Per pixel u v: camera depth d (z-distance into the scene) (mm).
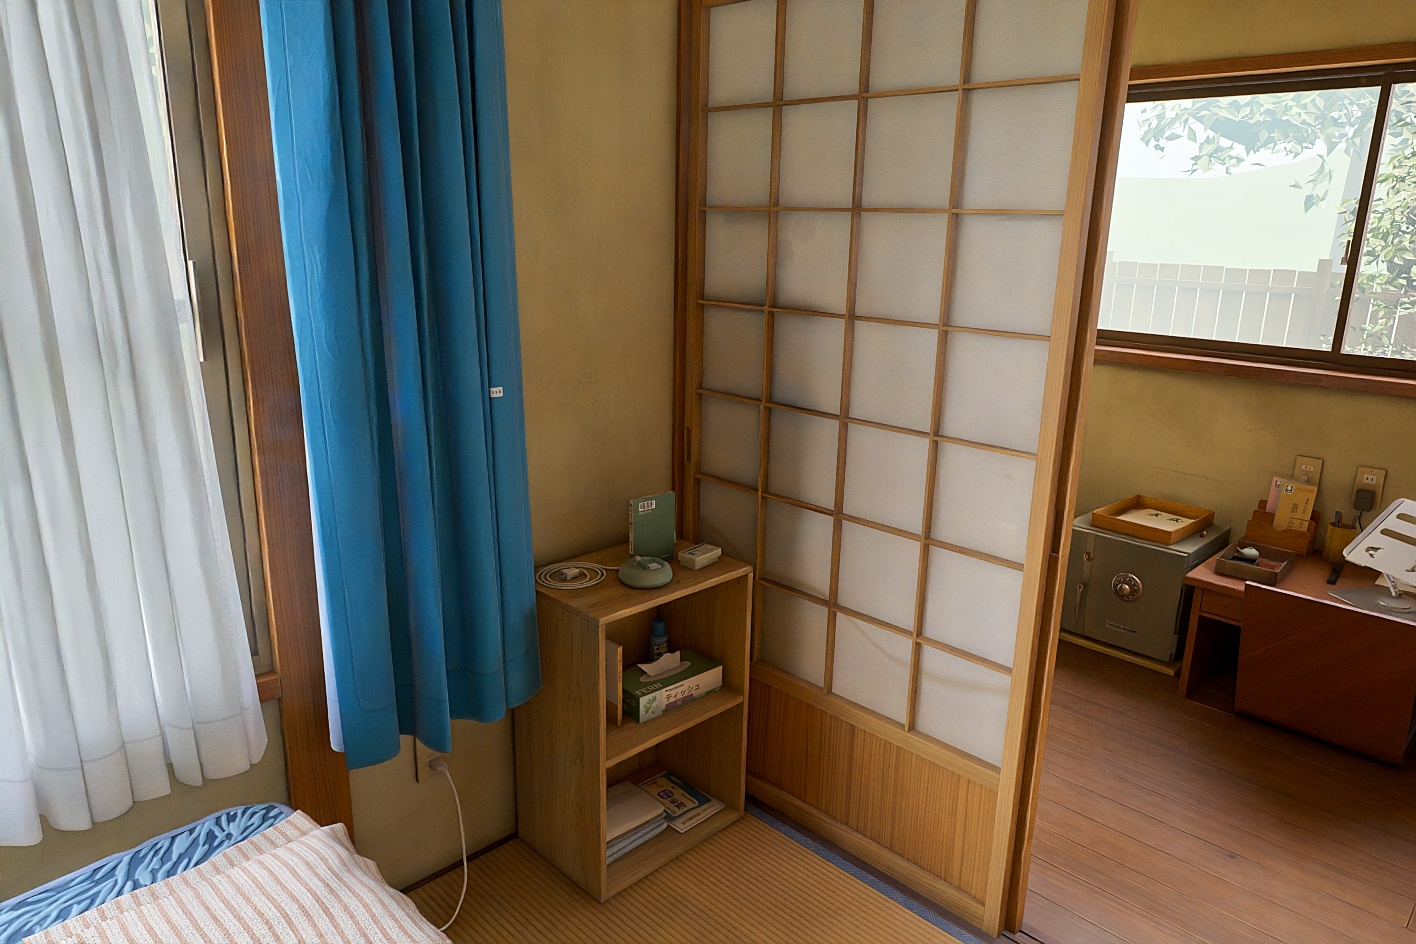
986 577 1834
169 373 1395
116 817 1585
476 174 1741
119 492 1384
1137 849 2215
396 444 1670
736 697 2200
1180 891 2078
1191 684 2961
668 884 2062
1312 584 2799
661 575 1988
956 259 1768
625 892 2034
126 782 1452
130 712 1474
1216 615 2832
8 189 1245
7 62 1216
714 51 2104
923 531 1891
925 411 1870
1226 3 3069
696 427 2322
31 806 1366
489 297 1709
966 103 1698
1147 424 3466
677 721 2088
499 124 1696
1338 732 2613
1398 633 2379
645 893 2033
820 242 1984
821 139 1939
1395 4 2767
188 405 1417
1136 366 3460
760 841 2212
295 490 1676
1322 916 2012
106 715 1411
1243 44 3055
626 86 2033
